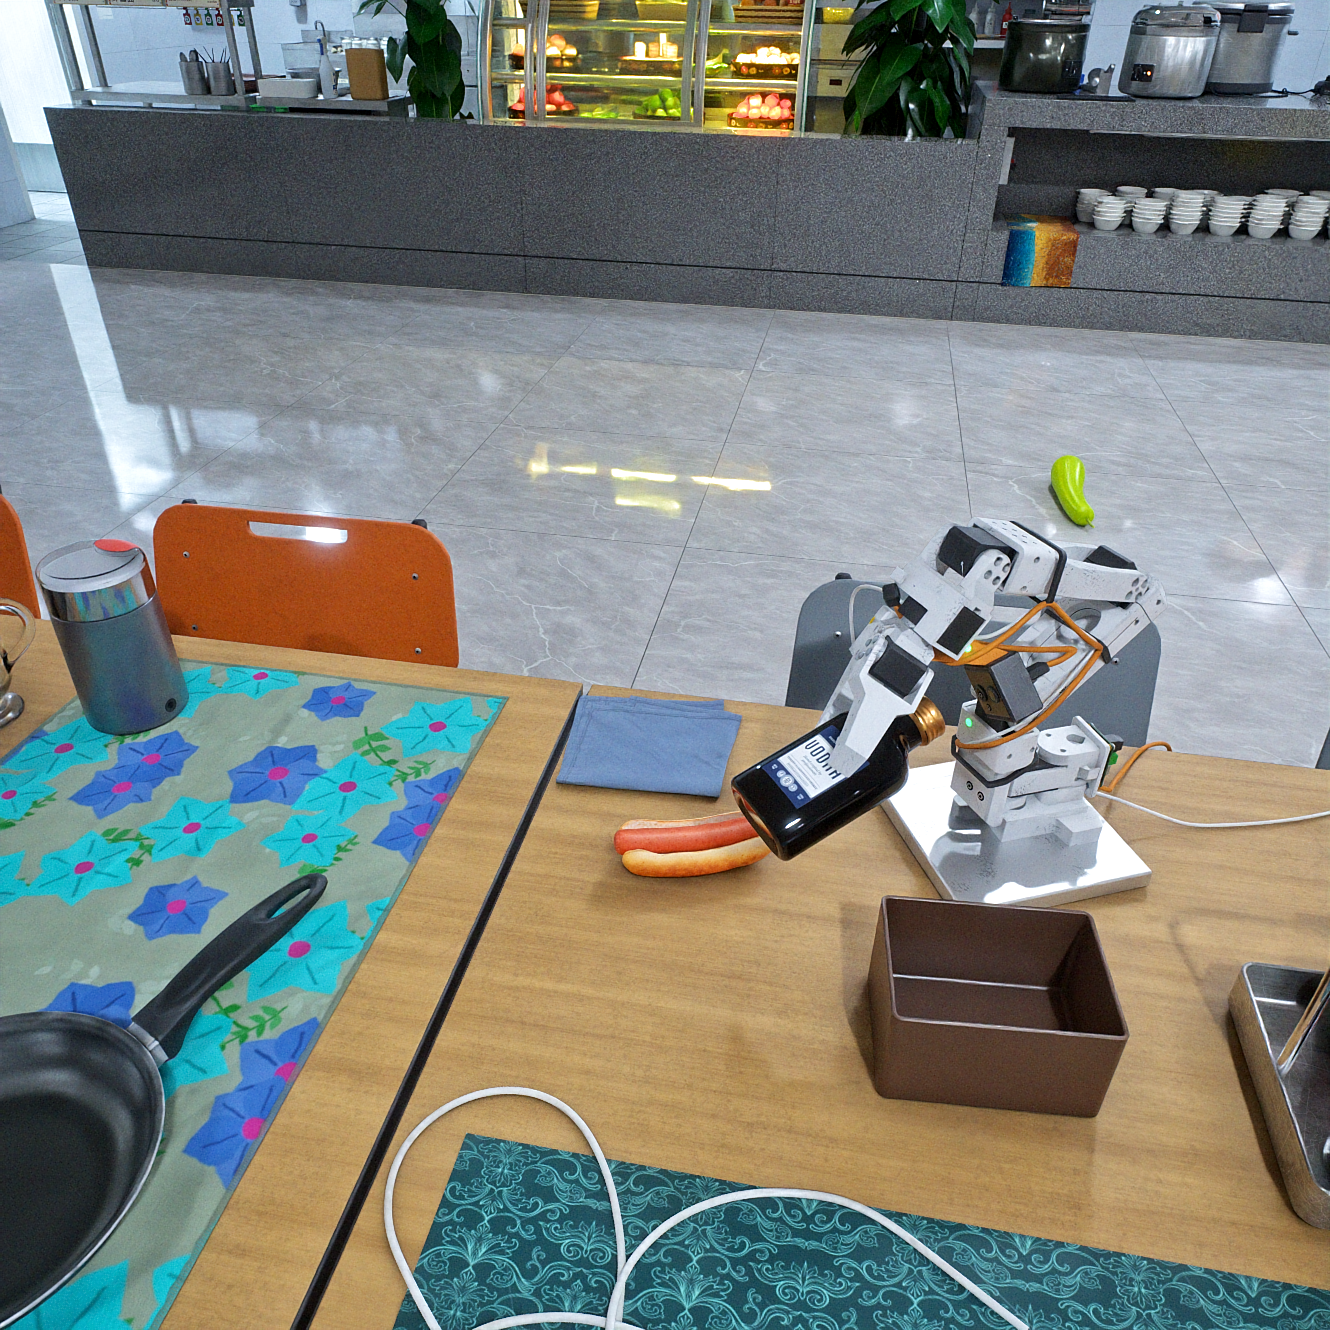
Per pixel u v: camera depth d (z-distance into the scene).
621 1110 0.641
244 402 3.821
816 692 1.118
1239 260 4.511
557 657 2.432
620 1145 0.621
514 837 0.843
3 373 4.049
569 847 0.832
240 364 4.184
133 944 0.742
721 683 2.353
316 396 3.886
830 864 0.821
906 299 4.844
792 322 4.811
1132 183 4.817
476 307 4.944
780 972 0.731
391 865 0.811
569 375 4.132
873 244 4.740
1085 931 0.679
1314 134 4.218
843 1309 0.546
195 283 5.238
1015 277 4.702
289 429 3.605
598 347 4.446
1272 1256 0.573
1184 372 4.281
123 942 0.743
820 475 3.342
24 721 0.959
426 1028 0.689
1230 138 4.558
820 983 0.724
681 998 0.711
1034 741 0.756
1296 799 0.895
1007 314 4.800
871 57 4.737
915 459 3.465
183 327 4.599
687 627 2.552
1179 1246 0.577
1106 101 4.295
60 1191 0.587
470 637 2.499
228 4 4.885
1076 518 3.039
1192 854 0.836
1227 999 0.717
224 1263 0.561
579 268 5.036
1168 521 3.095
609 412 3.791
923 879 0.809
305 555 1.196
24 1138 0.614
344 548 1.185
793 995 0.715
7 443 3.462
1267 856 0.836
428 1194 0.595
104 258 5.448
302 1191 0.595
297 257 5.258
